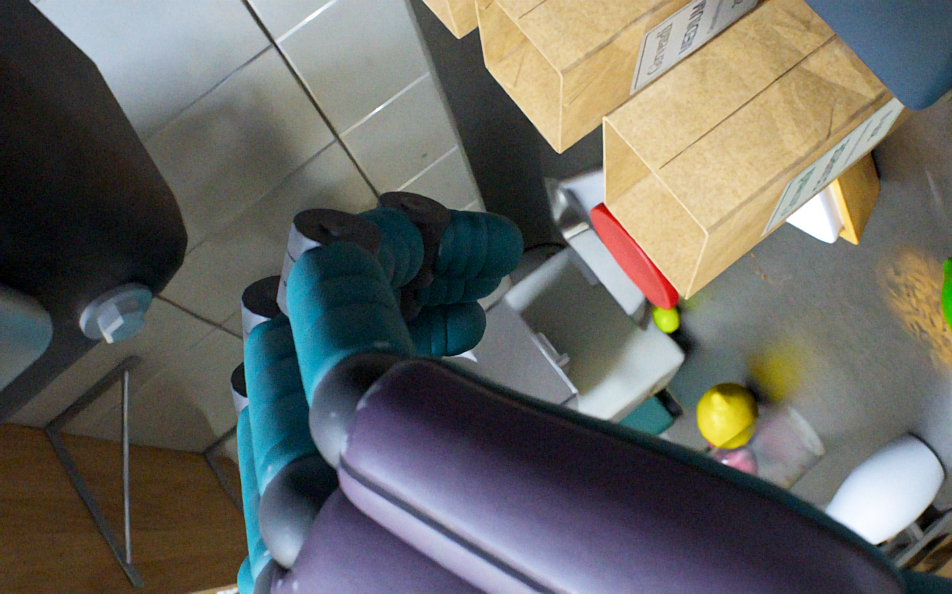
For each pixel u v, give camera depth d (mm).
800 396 872
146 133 680
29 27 99
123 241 106
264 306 146
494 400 96
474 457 91
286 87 758
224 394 1281
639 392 1166
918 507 623
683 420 1670
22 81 83
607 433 93
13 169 82
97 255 103
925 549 3482
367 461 94
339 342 107
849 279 585
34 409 922
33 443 925
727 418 1011
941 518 2935
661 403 1640
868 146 350
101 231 101
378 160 989
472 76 917
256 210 903
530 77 399
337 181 967
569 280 1207
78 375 931
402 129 964
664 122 292
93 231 100
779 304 753
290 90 765
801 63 291
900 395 627
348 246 127
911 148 412
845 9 215
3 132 79
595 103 359
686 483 87
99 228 100
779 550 81
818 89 288
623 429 95
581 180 812
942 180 404
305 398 125
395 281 142
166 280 122
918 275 489
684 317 1109
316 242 127
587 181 811
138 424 1158
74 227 96
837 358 705
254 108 752
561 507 86
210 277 956
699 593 80
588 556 84
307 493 109
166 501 1169
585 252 935
